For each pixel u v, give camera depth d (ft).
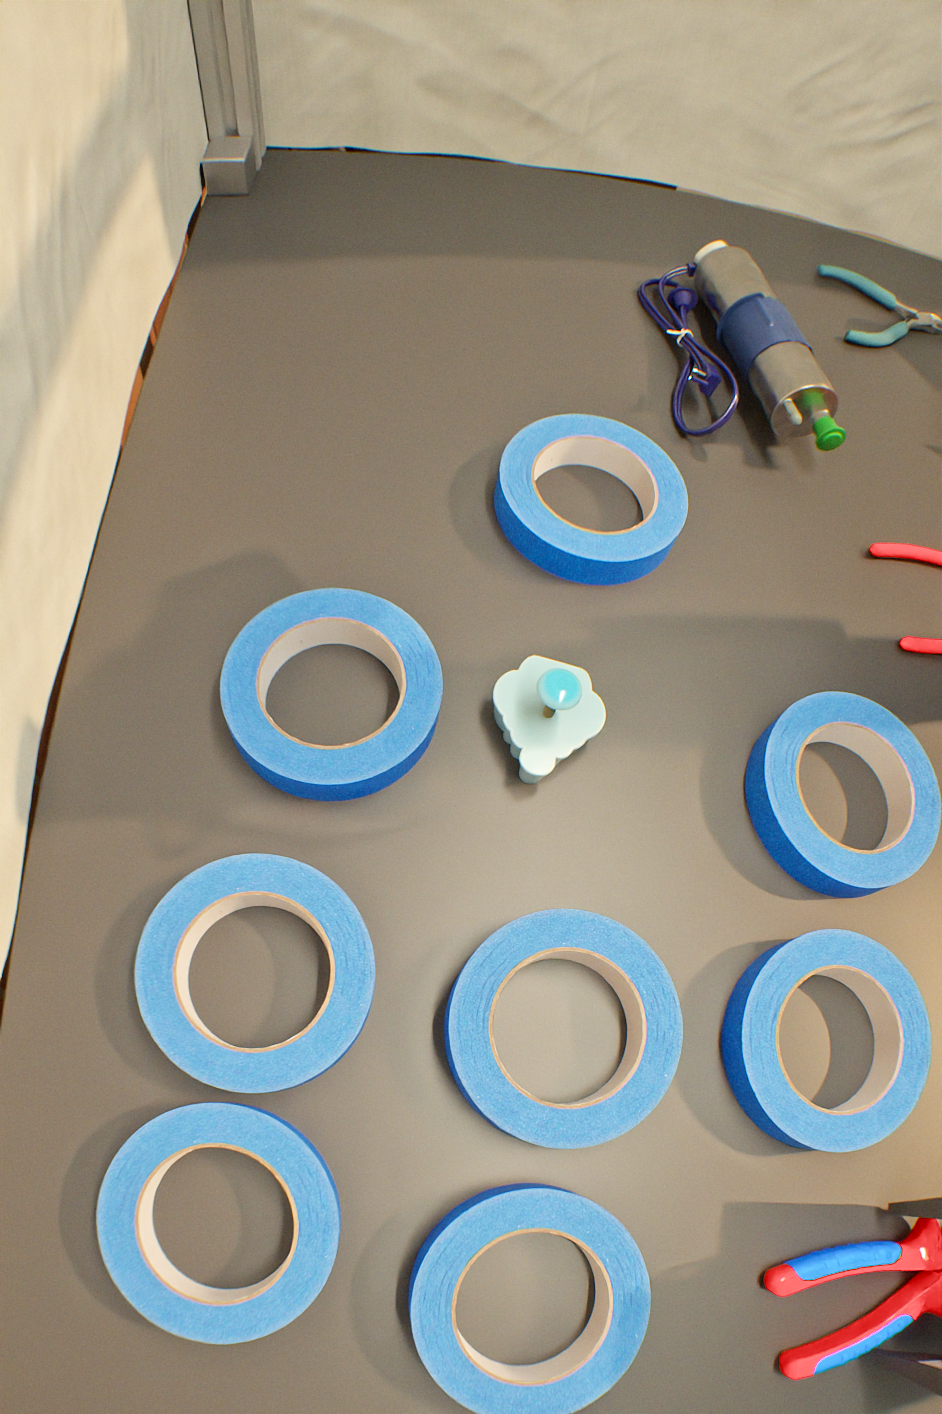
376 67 1.601
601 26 1.416
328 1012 1.341
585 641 1.556
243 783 1.498
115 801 1.492
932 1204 1.231
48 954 1.441
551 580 1.580
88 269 1.312
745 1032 1.339
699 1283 1.345
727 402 1.683
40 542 1.351
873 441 1.677
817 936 1.369
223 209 1.801
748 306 1.546
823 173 1.693
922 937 1.457
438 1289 1.264
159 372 1.682
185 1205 1.367
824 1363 1.258
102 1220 1.279
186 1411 1.302
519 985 1.437
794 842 1.399
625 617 1.567
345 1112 1.397
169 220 1.631
